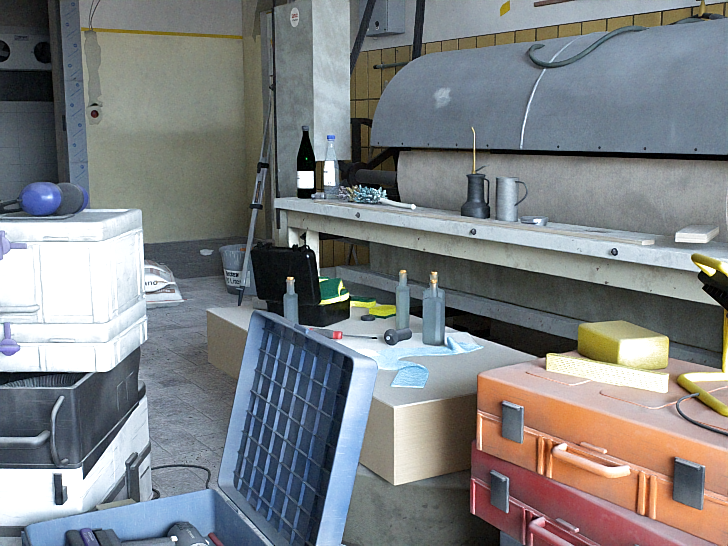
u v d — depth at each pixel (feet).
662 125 8.221
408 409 6.575
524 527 5.406
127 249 6.361
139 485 7.081
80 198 6.378
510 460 5.430
